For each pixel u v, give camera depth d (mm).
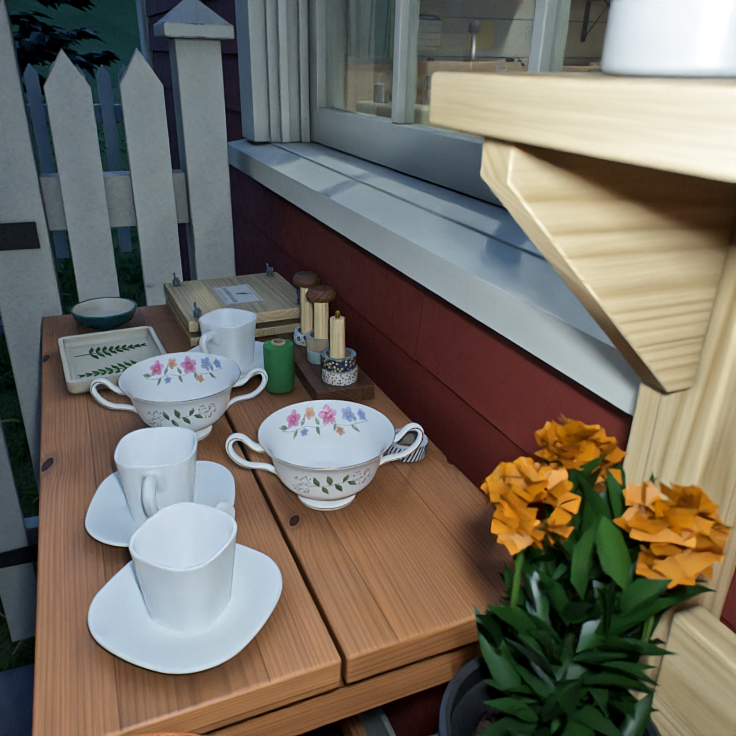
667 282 276
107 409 762
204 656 436
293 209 1140
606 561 244
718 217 272
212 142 1116
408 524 584
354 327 952
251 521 584
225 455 679
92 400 781
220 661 430
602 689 281
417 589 513
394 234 665
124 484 548
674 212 263
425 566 536
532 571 289
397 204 756
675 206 262
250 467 596
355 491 579
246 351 839
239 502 608
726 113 141
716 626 340
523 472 247
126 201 1118
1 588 1283
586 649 294
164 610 454
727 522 336
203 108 1091
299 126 1226
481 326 643
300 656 455
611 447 273
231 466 661
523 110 200
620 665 264
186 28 1023
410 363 802
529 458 249
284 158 1084
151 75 1045
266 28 1146
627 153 166
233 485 604
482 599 505
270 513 595
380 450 603
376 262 851
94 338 919
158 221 1131
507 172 229
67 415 748
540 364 566
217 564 445
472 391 664
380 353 878
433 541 564
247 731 491
